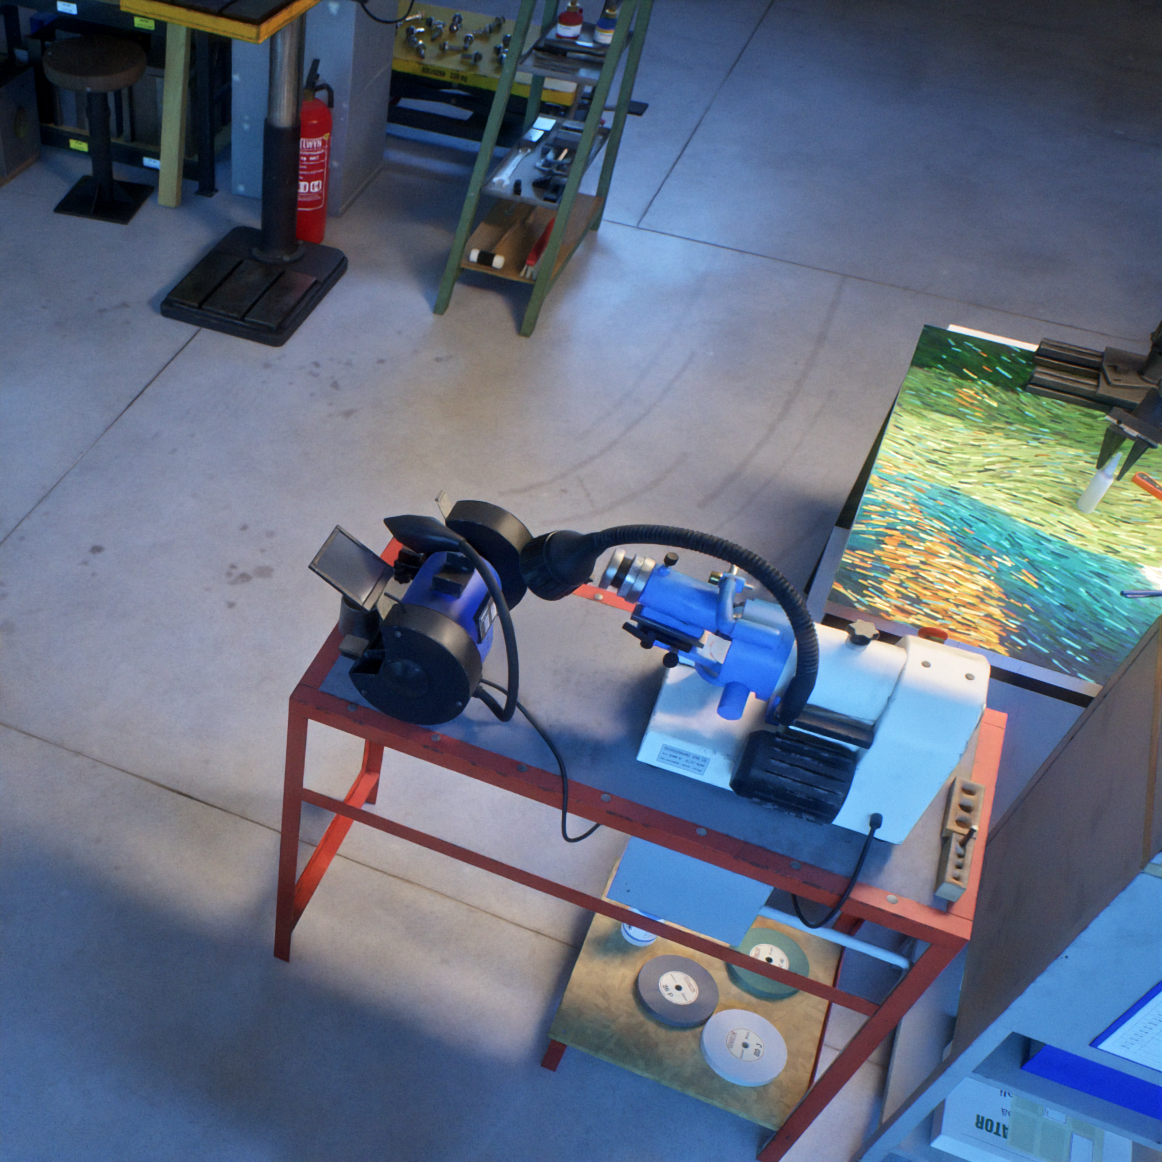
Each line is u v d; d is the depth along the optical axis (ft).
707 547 5.442
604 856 9.326
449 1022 8.482
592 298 14.006
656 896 6.585
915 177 15.723
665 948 8.337
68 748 9.966
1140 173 15.792
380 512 11.742
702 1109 8.100
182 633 10.759
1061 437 8.392
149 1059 8.312
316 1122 8.043
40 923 8.962
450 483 12.006
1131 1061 6.098
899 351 13.373
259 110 14.542
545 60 13.049
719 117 16.732
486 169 13.280
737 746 6.183
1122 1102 6.550
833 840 6.168
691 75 17.522
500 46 14.869
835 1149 7.935
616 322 13.710
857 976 8.702
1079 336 13.551
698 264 14.449
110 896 9.104
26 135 15.428
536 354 13.333
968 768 6.449
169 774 9.804
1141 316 13.792
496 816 9.554
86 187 15.275
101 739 10.024
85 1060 8.307
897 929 5.967
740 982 8.153
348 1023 8.476
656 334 13.567
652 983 8.098
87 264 14.438
